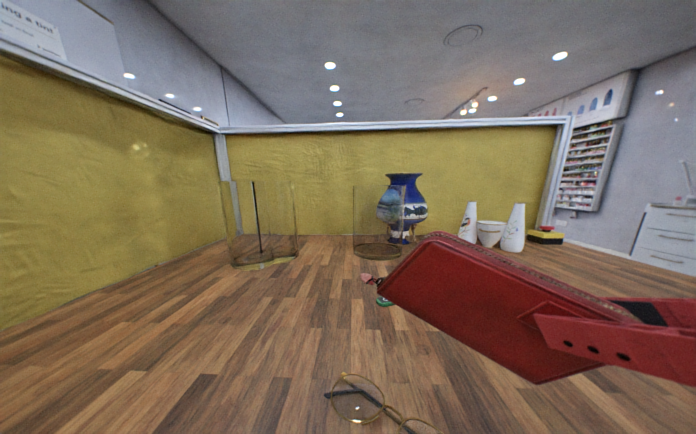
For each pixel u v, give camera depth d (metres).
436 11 1.312
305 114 3.184
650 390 0.220
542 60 1.854
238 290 0.443
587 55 1.790
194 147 0.735
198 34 1.484
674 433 0.183
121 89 0.475
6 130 0.338
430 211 0.886
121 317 0.356
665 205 1.549
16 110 0.349
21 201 0.351
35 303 0.361
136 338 0.306
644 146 1.982
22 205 0.352
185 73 1.480
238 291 0.439
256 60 1.800
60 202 0.400
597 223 2.368
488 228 0.676
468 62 1.870
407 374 0.242
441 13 1.328
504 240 0.671
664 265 1.562
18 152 0.350
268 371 0.249
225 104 1.942
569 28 1.472
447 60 1.836
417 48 1.668
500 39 1.576
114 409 0.208
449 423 0.192
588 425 0.189
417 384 0.230
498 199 0.857
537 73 2.074
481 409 0.204
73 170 0.417
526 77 2.150
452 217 0.889
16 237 0.343
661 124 1.872
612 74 2.113
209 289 0.449
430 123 0.771
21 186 0.352
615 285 0.444
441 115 3.313
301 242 0.811
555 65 1.936
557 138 0.769
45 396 0.222
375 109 3.011
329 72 2.006
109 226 0.476
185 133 0.697
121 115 0.504
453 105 2.895
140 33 1.168
